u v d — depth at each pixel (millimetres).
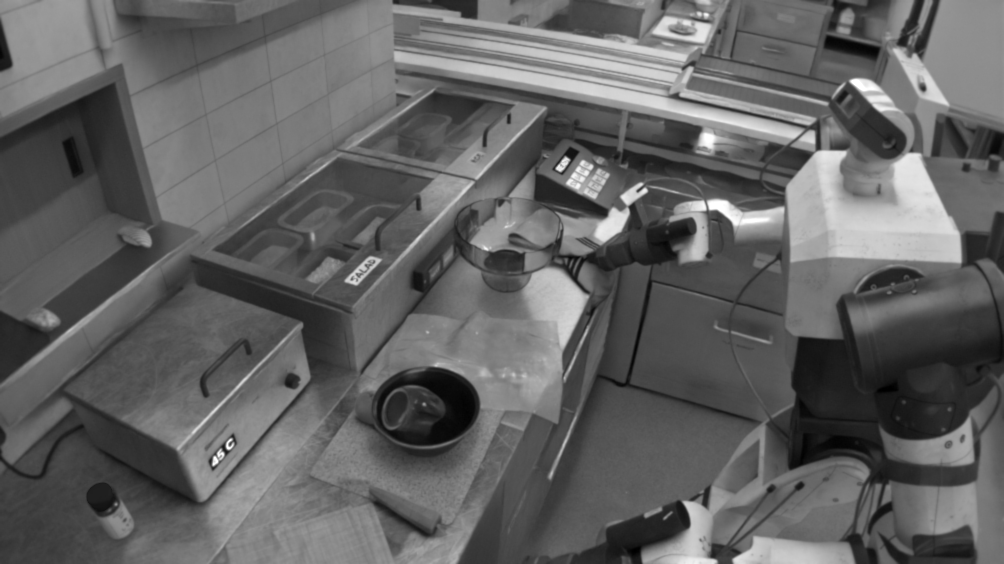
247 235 1273
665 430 2168
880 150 615
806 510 919
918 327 509
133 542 834
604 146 2073
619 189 1694
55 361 978
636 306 2101
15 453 912
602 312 1906
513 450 1023
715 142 2081
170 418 851
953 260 589
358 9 1554
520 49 2133
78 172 1066
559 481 1984
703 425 2192
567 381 1571
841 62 6065
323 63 1487
